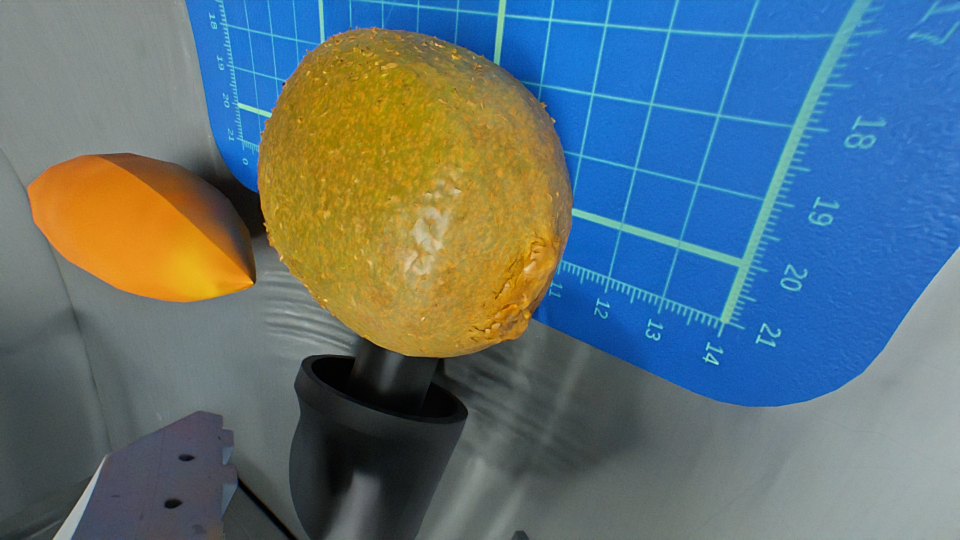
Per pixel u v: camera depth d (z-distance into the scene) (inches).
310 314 6.55
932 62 2.38
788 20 2.57
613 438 4.17
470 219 2.33
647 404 3.88
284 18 4.86
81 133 9.15
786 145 2.71
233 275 4.70
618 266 3.50
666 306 3.38
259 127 5.67
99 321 12.36
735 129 2.83
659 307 3.41
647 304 3.46
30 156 10.84
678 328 3.37
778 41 2.61
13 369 13.03
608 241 3.49
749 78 2.72
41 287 12.66
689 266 3.20
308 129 2.57
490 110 2.42
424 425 3.98
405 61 2.51
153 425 12.45
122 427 14.07
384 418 3.85
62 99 9.01
